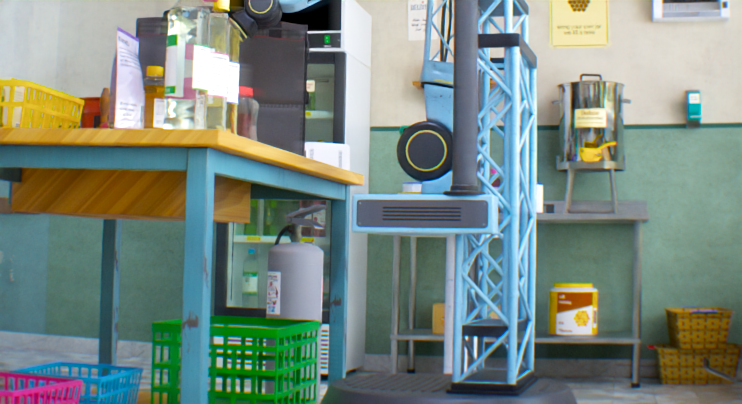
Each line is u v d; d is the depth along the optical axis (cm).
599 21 603.9
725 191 573.6
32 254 659.9
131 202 276.2
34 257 659.3
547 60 607.6
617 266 580.8
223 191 297.1
